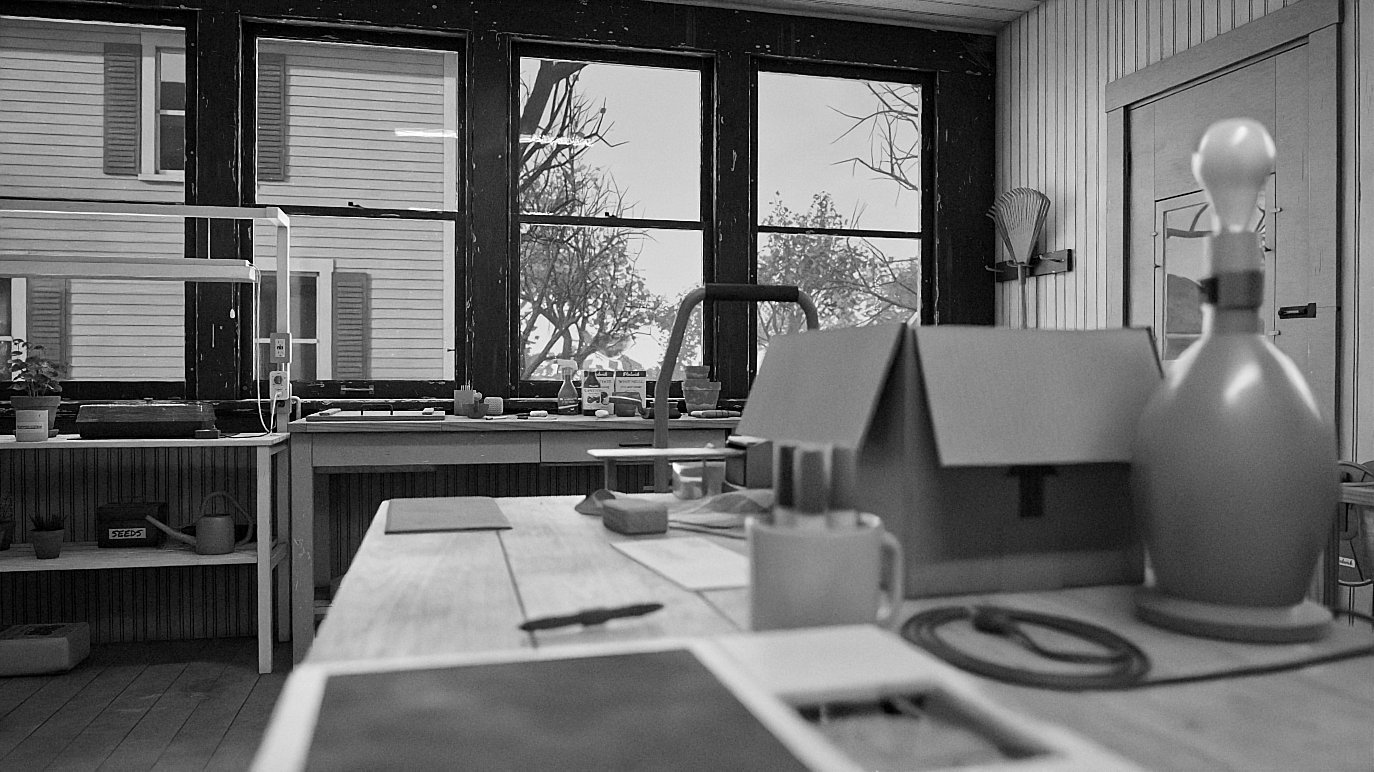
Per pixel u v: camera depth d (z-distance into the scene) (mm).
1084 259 3899
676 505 1310
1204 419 685
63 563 3153
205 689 3127
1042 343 824
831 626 560
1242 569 678
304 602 3270
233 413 3715
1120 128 3655
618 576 898
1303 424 666
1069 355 826
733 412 3698
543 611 764
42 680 3194
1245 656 641
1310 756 469
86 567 3164
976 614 705
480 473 3984
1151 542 732
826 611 560
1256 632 667
